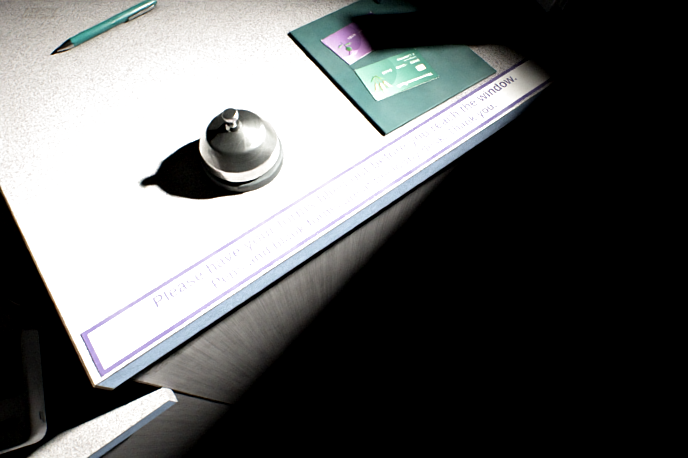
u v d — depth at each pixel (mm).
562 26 545
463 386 1378
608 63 794
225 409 872
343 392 1366
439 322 1472
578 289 1111
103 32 529
